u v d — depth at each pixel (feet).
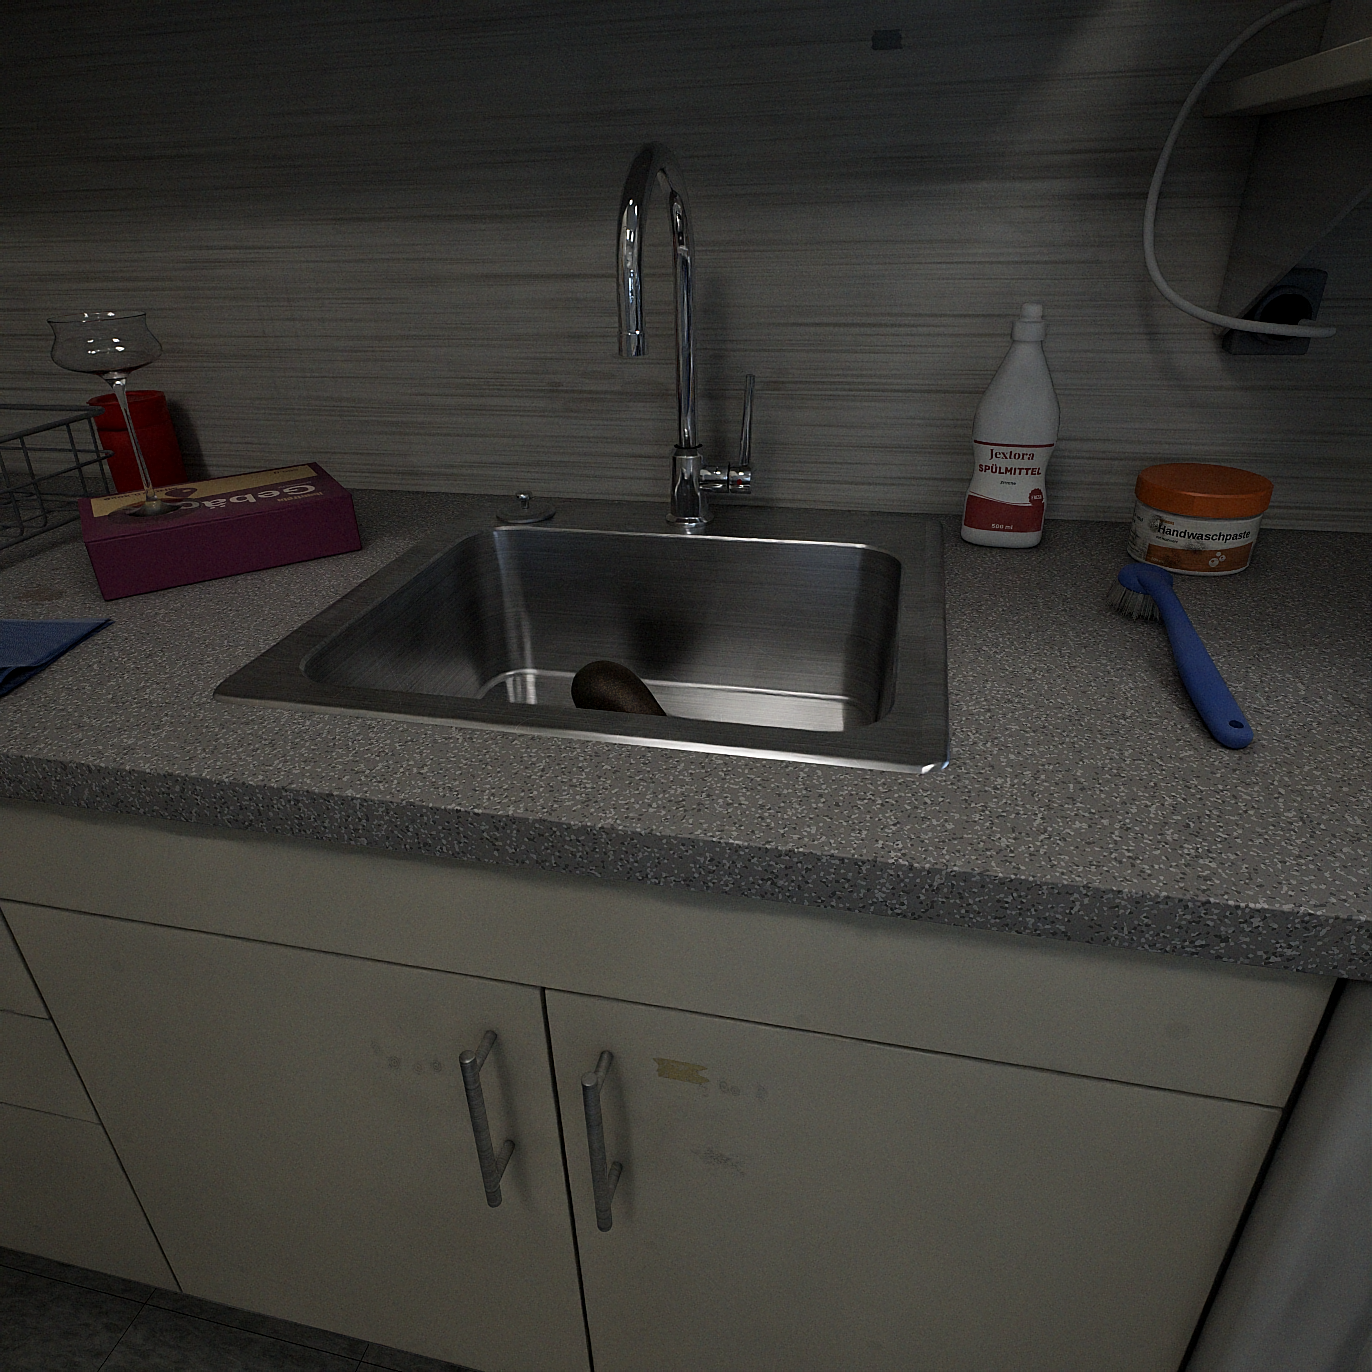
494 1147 2.589
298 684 2.334
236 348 3.752
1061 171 2.850
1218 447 3.101
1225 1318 2.141
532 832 1.845
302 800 1.951
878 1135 2.211
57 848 2.423
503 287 3.397
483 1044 2.320
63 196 3.623
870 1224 2.369
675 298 3.020
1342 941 1.546
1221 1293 2.176
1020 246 2.966
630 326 2.474
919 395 3.240
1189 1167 2.031
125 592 2.889
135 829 2.317
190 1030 2.666
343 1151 2.774
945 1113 2.126
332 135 3.290
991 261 3.003
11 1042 2.923
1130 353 3.033
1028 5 2.686
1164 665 2.313
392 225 3.386
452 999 2.339
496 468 3.733
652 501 3.633
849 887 1.728
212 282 3.646
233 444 3.959
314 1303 3.265
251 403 3.850
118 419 3.647
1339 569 2.830
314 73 3.209
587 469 3.646
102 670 2.453
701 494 3.289
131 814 2.096
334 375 3.708
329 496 3.118
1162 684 2.228
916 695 2.198
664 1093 2.318
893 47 2.801
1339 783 1.852
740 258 3.170
